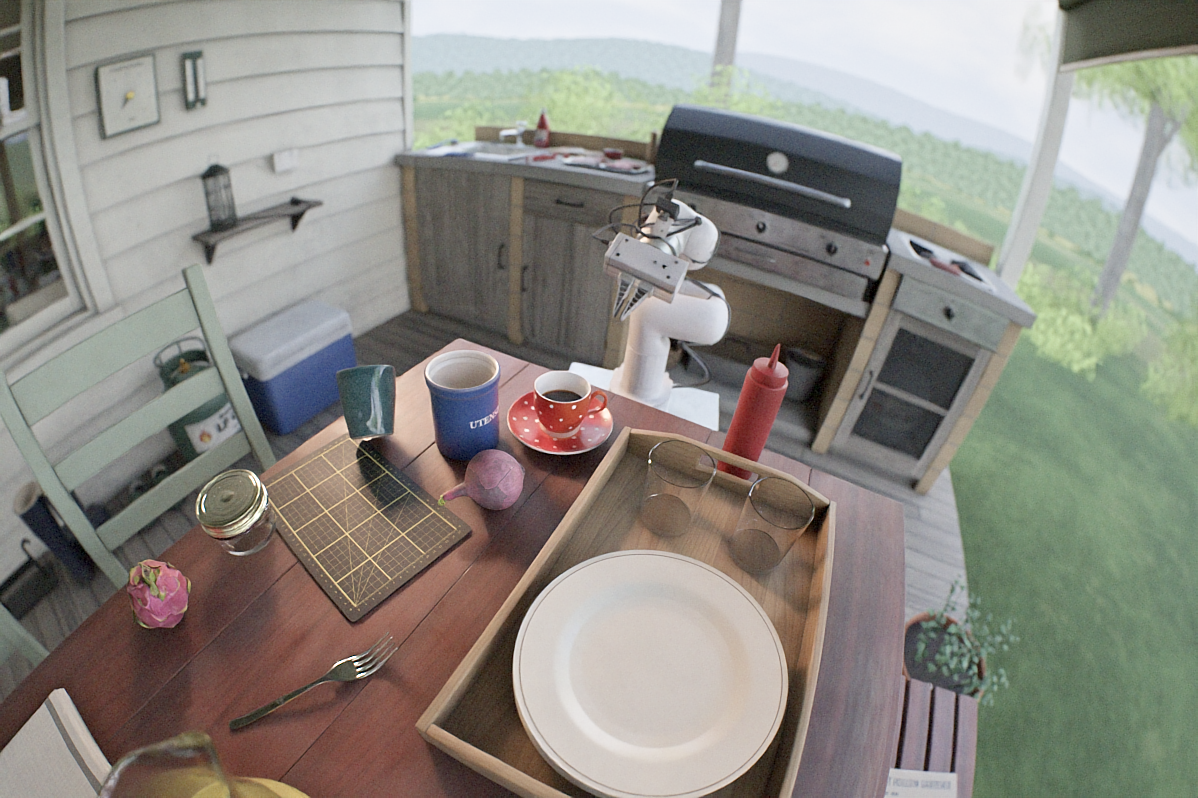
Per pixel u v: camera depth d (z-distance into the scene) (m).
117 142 0.961
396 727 0.358
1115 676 0.816
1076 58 0.687
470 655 0.384
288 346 1.601
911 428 1.577
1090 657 0.923
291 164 1.609
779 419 1.918
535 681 0.360
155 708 0.310
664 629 0.417
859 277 1.409
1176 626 0.843
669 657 0.394
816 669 0.376
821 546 0.517
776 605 0.474
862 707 0.376
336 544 0.511
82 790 0.197
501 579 0.501
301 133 1.611
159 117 1.045
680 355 2.218
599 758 0.309
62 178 0.827
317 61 1.494
